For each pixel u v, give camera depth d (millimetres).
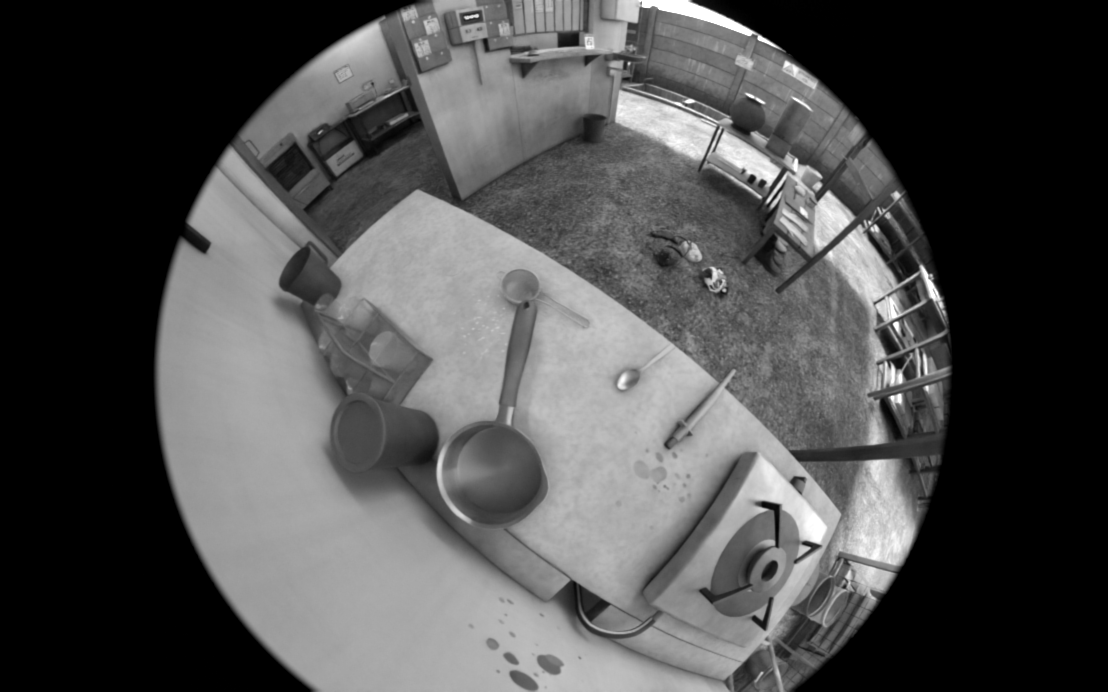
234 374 166
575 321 440
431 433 377
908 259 1341
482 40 648
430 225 534
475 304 464
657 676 221
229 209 281
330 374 429
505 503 367
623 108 2282
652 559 338
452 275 486
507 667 155
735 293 1417
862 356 1269
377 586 159
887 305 1170
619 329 443
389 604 150
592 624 280
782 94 1367
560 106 1511
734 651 252
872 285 1497
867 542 821
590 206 1628
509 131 1447
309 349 410
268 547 93
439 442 399
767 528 281
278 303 385
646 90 2816
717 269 1419
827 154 1609
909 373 1180
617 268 1468
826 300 1414
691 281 1440
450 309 464
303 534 137
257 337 251
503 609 253
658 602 265
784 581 245
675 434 379
